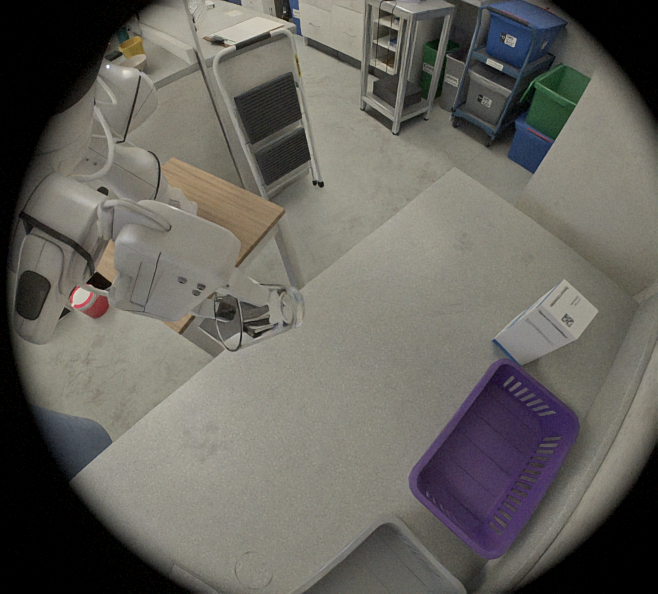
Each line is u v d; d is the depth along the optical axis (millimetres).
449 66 2168
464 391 541
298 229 1849
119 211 163
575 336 408
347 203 1956
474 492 461
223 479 465
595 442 431
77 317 1543
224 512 441
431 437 504
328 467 480
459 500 456
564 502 384
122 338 1499
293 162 1730
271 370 552
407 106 2228
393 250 682
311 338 582
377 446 496
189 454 480
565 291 442
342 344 578
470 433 505
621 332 597
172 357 1463
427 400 533
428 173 2104
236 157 1564
